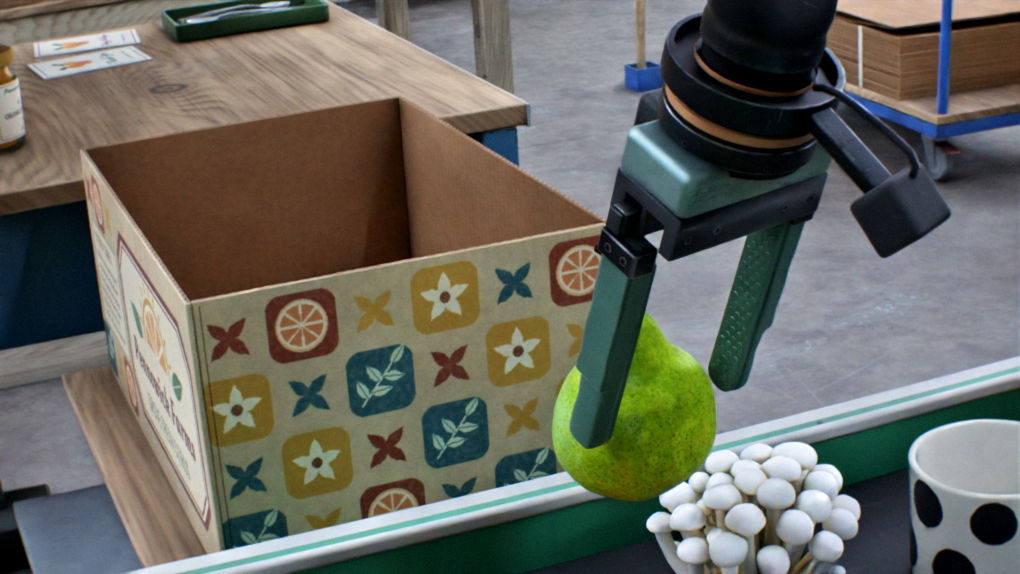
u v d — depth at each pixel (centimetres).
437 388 111.5
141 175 142.3
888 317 335.3
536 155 458.9
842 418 98.3
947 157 411.7
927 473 87.9
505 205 129.5
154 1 316.2
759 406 300.1
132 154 141.4
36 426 309.7
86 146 157.9
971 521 81.4
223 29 201.8
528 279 111.6
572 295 113.3
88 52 200.1
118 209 123.7
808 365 315.6
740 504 81.1
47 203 147.3
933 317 333.7
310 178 148.2
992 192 407.0
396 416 110.9
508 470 115.4
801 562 85.6
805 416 98.9
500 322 111.8
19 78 189.4
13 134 157.3
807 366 315.2
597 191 425.2
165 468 125.7
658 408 73.3
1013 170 423.1
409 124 147.7
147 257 114.3
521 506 91.1
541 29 614.4
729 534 80.3
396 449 111.7
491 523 90.6
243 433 107.1
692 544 81.6
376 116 148.9
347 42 193.9
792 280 358.2
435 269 108.9
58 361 329.8
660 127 65.3
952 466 88.9
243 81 178.7
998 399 102.4
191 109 168.6
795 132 62.3
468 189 136.6
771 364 317.2
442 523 89.6
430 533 89.4
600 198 419.7
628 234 66.4
